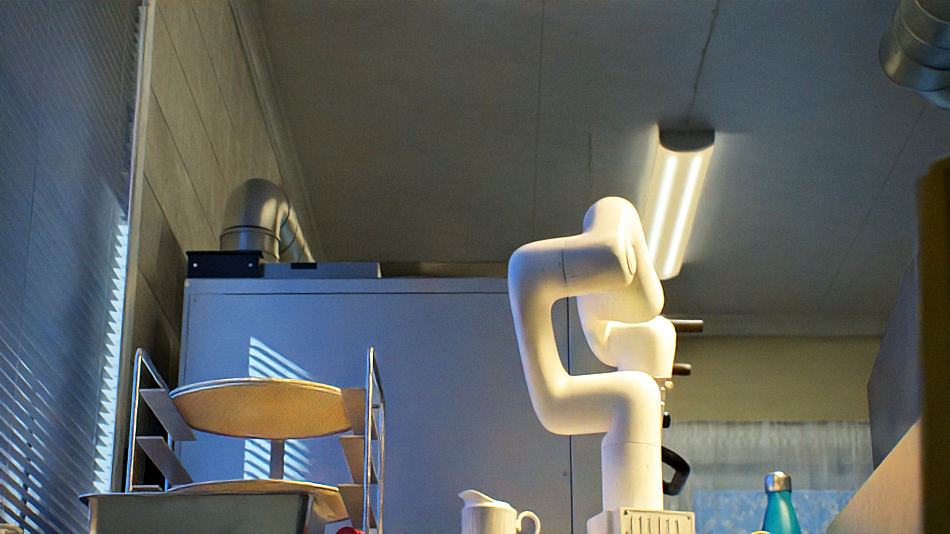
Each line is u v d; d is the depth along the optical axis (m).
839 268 6.828
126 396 3.316
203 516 2.296
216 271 3.646
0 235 2.570
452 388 3.544
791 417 7.259
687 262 6.768
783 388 7.302
